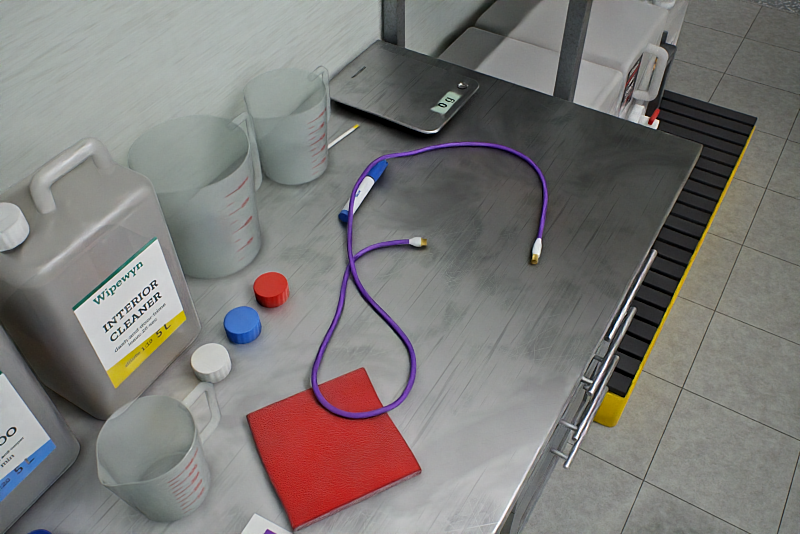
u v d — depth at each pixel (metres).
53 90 0.836
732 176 2.329
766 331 2.054
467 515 0.780
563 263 1.018
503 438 0.840
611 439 1.836
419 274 1.007
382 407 0.847
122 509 0.788
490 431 0.846
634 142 1.193
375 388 0.886
